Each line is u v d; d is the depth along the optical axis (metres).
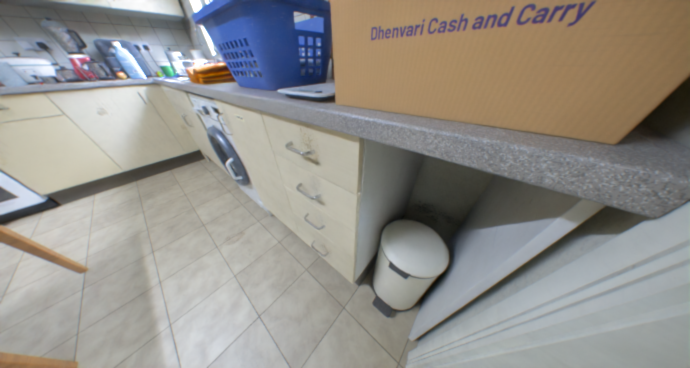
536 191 0.287
